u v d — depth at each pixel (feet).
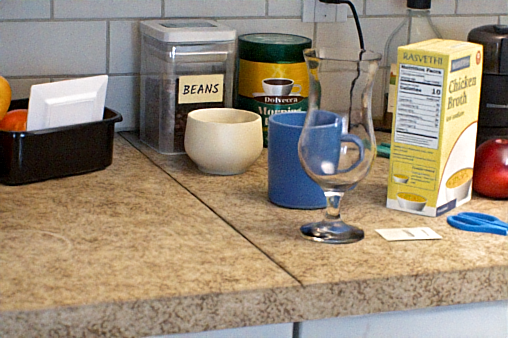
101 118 5.092
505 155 4.904
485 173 4.912
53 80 5.630
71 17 5.588
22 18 5.511
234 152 5.063
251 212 4.649
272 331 3.969
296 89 5.581
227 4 5.839
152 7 5.712
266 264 4.095
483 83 5.608
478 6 6.328
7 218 4.450
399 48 4.628
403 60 4.627
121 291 3.799
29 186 4.855
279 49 5.504
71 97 4.907
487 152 4.931
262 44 5.507
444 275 4.126
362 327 4.087
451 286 4.147
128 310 3.745
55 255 4.090
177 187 4.931
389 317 4.116
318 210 4.712
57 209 4.580
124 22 5.682
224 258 4.134
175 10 5.755
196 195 4.849
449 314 4.200
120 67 5.727
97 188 4.869
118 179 5.006
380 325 4.111
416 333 4.170
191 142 5.111
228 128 5.043
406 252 4.276
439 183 4.650
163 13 5.743
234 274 3.989
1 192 4.759
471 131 4.821
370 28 6.138
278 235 4.396
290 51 5.519
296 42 5.581
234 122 5.327
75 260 4.051
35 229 4.343
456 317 4.213
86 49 5.649
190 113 5.196
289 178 4.674
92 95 4.980
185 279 3.925
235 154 5.067
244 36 5.682
